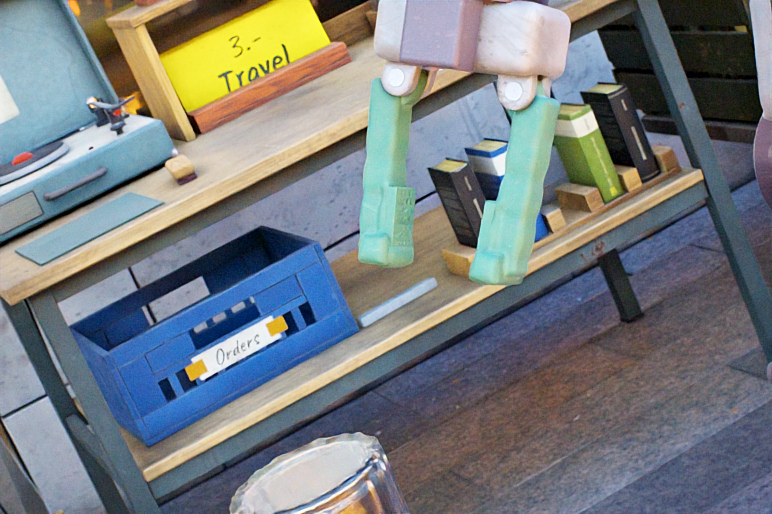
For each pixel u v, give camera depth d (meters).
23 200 2.942
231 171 2.756
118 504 3.333
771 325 3.129
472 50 0.848
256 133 2.971
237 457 3.832
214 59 3.250
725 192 3.067
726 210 3.071
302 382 2.852
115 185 2.995
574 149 3.050
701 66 3.250
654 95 3.480
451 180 2.951
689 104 3.023
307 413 2.856
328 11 5.126
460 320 2.930
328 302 2.952
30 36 3.298
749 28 3.036
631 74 3.532
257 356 2.915
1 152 3.269
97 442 3.064
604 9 2.956
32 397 3.664
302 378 2.871
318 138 2.771
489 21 0.851
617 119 3.036
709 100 3.284
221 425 2.818
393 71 0.888
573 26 2.940
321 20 5.010
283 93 3.219
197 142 3.123
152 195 2.837
